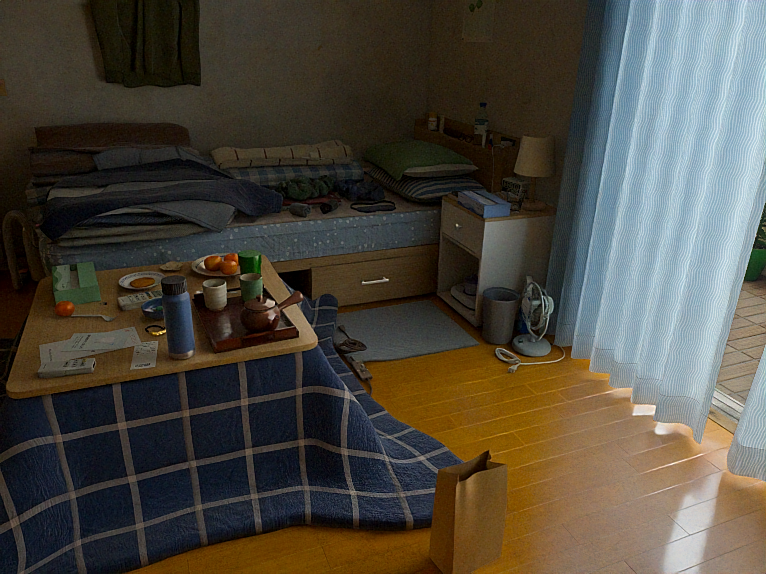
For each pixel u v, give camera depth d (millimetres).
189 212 2225
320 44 3241
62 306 1700
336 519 1504
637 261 1945
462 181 2845
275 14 3100
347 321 2585
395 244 2714
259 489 1585
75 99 2901
